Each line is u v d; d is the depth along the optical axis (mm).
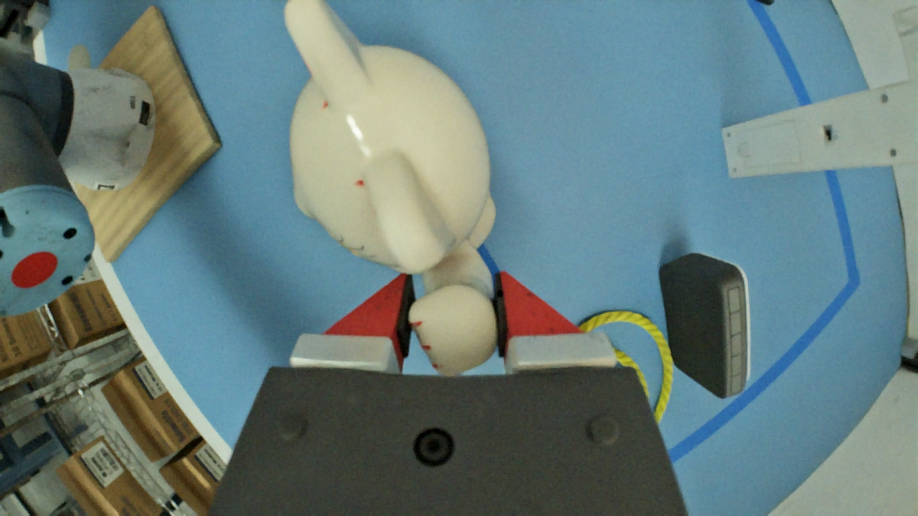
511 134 259
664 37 246
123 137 217
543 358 82
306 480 51
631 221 268
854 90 244
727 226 268
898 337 292
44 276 113
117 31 237
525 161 262
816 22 234
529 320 98
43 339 553
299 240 269
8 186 82
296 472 53
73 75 160
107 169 211
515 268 273
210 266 272
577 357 81
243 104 254
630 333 281
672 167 261
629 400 62
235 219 267
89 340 733
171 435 819
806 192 263
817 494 287
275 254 271
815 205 265
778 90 249
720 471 308
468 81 253
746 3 236
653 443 54
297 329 279
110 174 217
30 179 94
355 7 244
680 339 256
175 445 818
